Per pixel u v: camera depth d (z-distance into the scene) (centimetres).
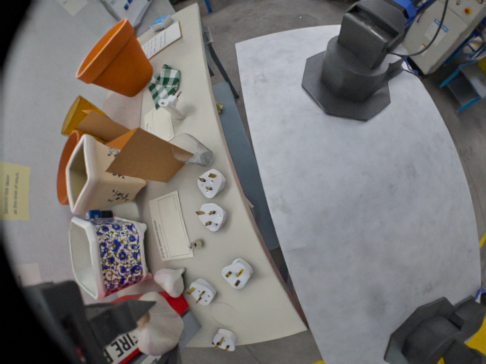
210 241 25.4
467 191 23.8
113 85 26.1
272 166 26.6
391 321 17.7
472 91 129.9
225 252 24.8
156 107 33.5
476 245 20.0
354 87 25.0
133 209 26.6
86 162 12.8
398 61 27.3
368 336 17.1
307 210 24.6
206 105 33.1
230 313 21.2
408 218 23.4
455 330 9.8
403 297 19.1
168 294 19.1
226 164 29.3
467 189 24.0
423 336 12.8
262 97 30.3
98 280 9.7
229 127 104.3
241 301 22.1
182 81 35.9
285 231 23.7
